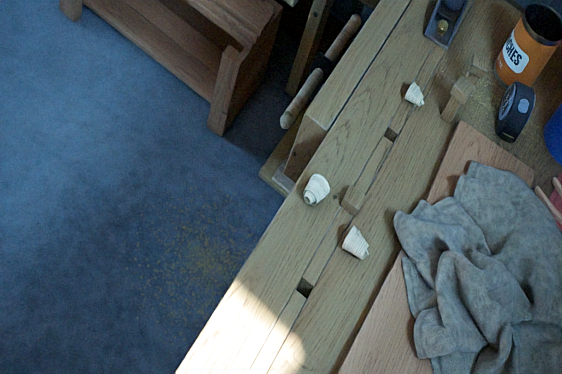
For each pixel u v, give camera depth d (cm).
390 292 106.1
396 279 107.5
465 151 123.3
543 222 111.2
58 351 185.4
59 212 203.3
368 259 109.9
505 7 146.9
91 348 187.8
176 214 212.6
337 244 109.9
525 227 112.2
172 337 194.7
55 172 208.8
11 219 198.8
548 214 116.1
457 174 120.4
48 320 188.4
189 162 222.3
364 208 114.3
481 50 139.0
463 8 137.5
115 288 197.0
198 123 230.2
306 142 124.0
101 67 230.5
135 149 219.4
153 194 213.7
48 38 230.4
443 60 135.1
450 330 99.5
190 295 201.7
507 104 127.4
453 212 113.8
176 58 232.6
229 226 215.3
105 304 194.2
